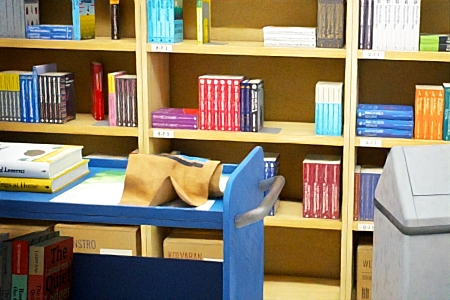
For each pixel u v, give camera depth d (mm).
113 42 2848
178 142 3206
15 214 1361
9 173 1484
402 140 2800
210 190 1455
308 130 2953
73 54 3184
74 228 3015
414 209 2314
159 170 1449
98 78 3027
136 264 1725
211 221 1325
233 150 3187
